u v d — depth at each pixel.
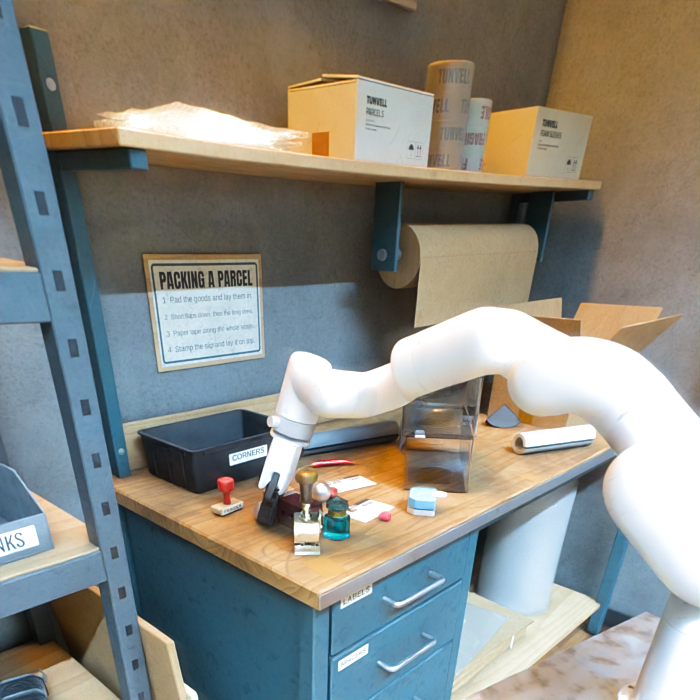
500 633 2.061
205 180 1.327
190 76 1.239
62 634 1.454
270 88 1.362
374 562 1.057
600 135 1.975
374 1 1.472
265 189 1.434
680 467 0.633
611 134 1.956
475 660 1.933
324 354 1.752
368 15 1.473
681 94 1.825
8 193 0.736
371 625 1.169
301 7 1.354
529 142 1.684
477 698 0.870
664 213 1.928
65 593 0.935
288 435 1.065
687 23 1.780
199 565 1.260
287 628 1.119
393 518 1.222
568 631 2.223
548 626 2.243
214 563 1.215
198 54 1.237
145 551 1.411
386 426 1.634
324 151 1.323
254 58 1.317
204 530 1.157
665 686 0.788
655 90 1.859
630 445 0.720
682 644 0.754
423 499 1.217
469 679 1.940
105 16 1.115
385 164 1.301
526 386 0.749
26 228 0.738
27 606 0.900
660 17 1.811
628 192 1.971
